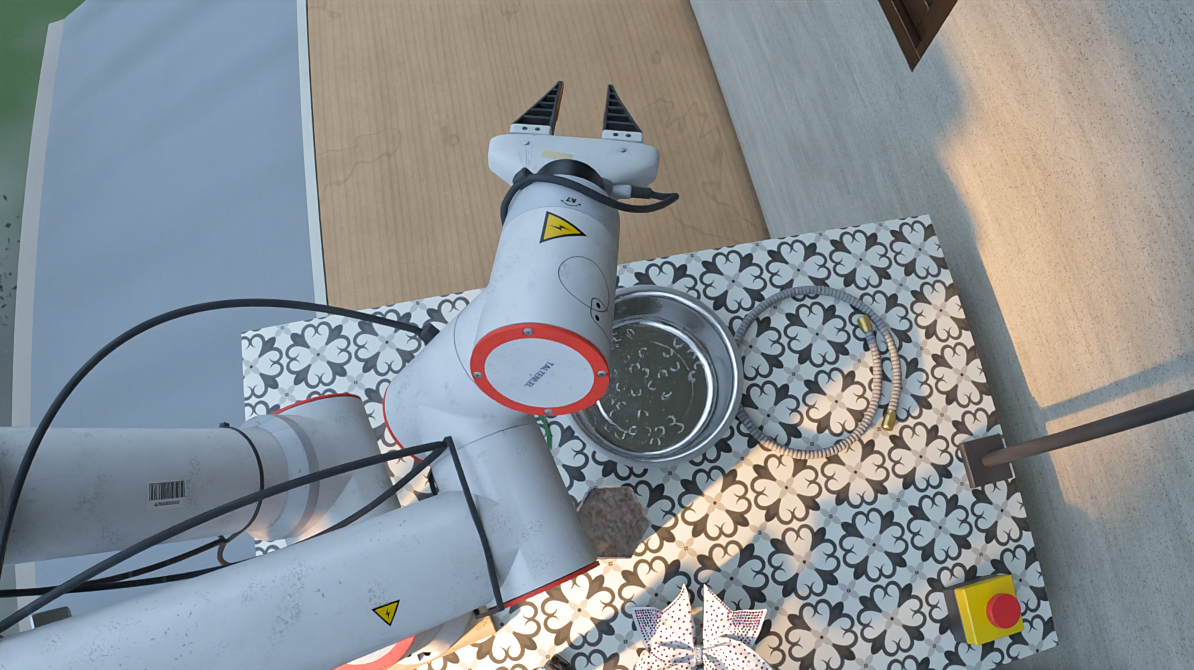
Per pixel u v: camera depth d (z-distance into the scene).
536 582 0.415
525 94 1.962
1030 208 0.837
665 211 1.858
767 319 0.914
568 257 0.406
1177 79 0.573
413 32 2.028
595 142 0.528
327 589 0.365
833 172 1.383
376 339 0.901
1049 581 0.915
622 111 0.579
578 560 0.430
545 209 0.434
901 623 0.802
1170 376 0.656
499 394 0.414
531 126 0.548
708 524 0.837
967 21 0.870
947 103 0.962
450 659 0.788
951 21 0.903
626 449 0.861
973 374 0.895
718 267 0.935
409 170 1.888
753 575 0.819
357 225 1.838
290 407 0.645
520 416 0.456
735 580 0.818
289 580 0.362
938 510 0.842
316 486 0.597
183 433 0.518
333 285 1.788
